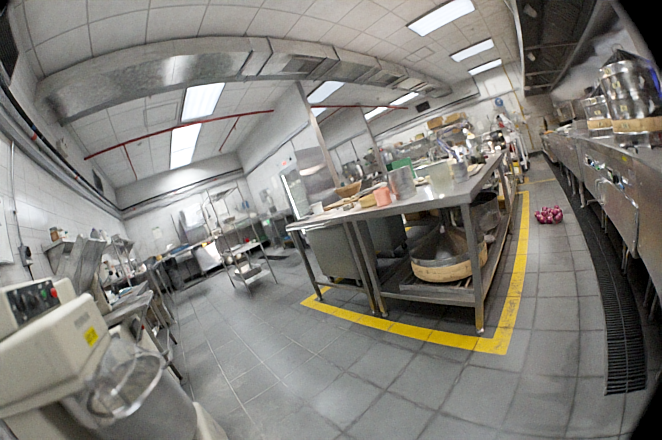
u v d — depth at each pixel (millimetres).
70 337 345
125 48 1332
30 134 756
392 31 2785
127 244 4083
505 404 517
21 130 632
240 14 1715
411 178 1210
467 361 853
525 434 334
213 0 1352
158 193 5537
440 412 665
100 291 1078
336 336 1545
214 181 6524
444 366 902
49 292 450
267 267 4297
